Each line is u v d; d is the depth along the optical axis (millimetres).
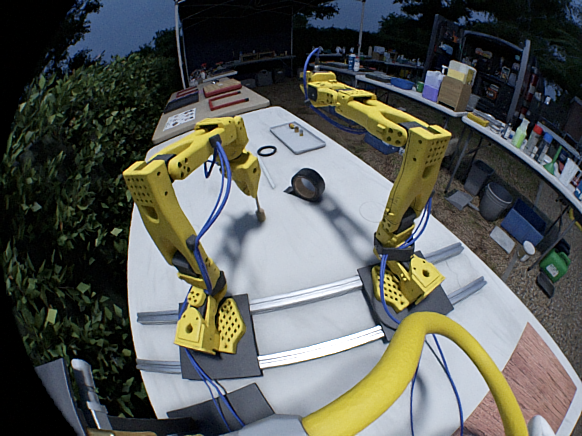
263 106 1093
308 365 265
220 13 2883
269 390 230
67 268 202
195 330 197
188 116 989
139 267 333
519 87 1728
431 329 115
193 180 550
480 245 1384
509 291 351
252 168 320
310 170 465
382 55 4229
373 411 50
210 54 3565
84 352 130
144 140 1191
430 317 117
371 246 428
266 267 379
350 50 5495
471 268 396
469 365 255
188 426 135
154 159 152
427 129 205
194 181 547
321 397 231
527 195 1961
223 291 280
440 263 405
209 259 237
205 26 2920
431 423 191
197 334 195
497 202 1404
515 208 1568
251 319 307
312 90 296
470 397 212
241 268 372
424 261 293
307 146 693
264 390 229
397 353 73
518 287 1116
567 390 131
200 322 207
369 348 289
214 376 211
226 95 1227
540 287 1076
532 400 163
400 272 302
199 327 202
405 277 292
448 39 2345
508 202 1352
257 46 4133
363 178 587
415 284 274
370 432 190
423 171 211
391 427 194
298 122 852
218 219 451
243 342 257
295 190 503
